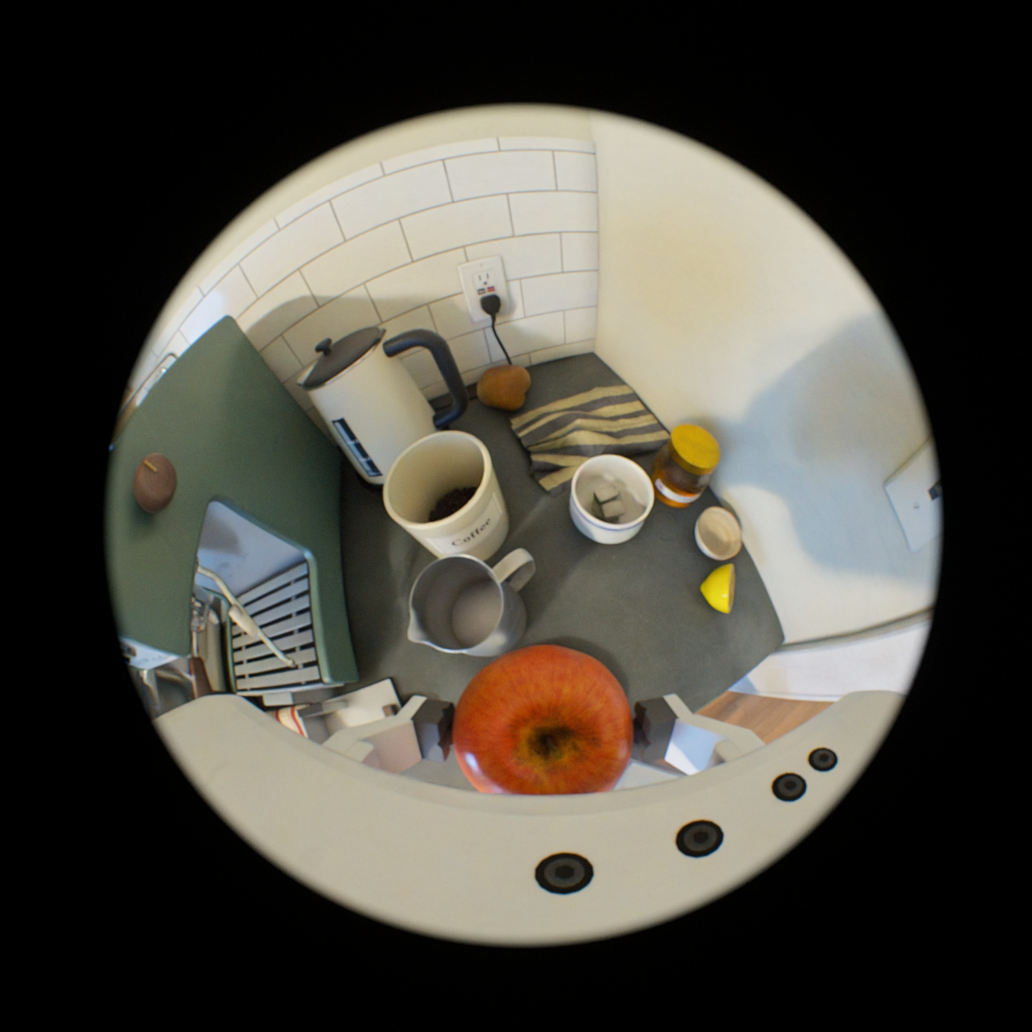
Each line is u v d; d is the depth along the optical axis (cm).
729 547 29.8
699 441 27.8
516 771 5.5
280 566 29.0
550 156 13.3
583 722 6.2
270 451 24.1
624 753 5.7
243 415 19.1
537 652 8.3
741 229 9.3
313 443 34.9
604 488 32.7
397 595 33.9
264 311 19.3
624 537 30.7
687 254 17.6
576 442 37.8
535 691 6.7
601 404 42.3
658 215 16.1
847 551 14.1
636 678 26.7
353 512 40.5
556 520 35.9
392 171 10.8
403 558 36.1
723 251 13.3
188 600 9.2
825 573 17.5
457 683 28.7
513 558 23.3
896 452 6.4
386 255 22.7
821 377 11.9
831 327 8.1
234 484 17.3
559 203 21.5
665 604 29.8
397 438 32.8
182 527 10.0
